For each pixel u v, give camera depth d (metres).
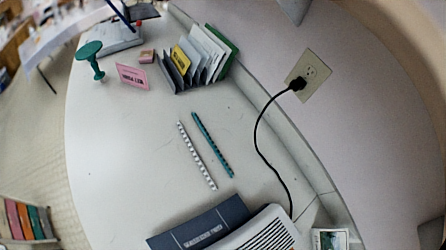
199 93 0.490
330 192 0.316
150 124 0.395
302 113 0.362
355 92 0.217
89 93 0.399
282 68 0.367
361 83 0.199
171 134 0.393
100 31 0.541
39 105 1.037
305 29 0.262
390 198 0.147
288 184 0.374
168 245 0.215
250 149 0.415
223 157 0.387
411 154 0.107
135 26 0.495
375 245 0.146
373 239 0.163
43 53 0.749
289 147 0.425
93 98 0.393
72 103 0.361
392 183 0.148
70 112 0.343
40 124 0.937
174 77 0.502
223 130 0.432
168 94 0.463
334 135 0.292
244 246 0.209
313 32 0.249
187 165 0.357
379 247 0.127
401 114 0.129
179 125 0.412
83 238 0.587
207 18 0.557
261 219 0.251
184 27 0.738
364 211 0.218
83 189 0.247
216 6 0.476
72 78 0.413
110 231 0.216
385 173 0.170
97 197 0.251
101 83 0.432
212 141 0.394
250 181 0.363
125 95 0.428
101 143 0.328
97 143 0.325
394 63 0.119
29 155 0.696
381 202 0.170
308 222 0.312
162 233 0.228
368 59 0.168
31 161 0.682
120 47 0.529
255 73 0.464
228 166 0.376
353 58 0.196
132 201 0.276
